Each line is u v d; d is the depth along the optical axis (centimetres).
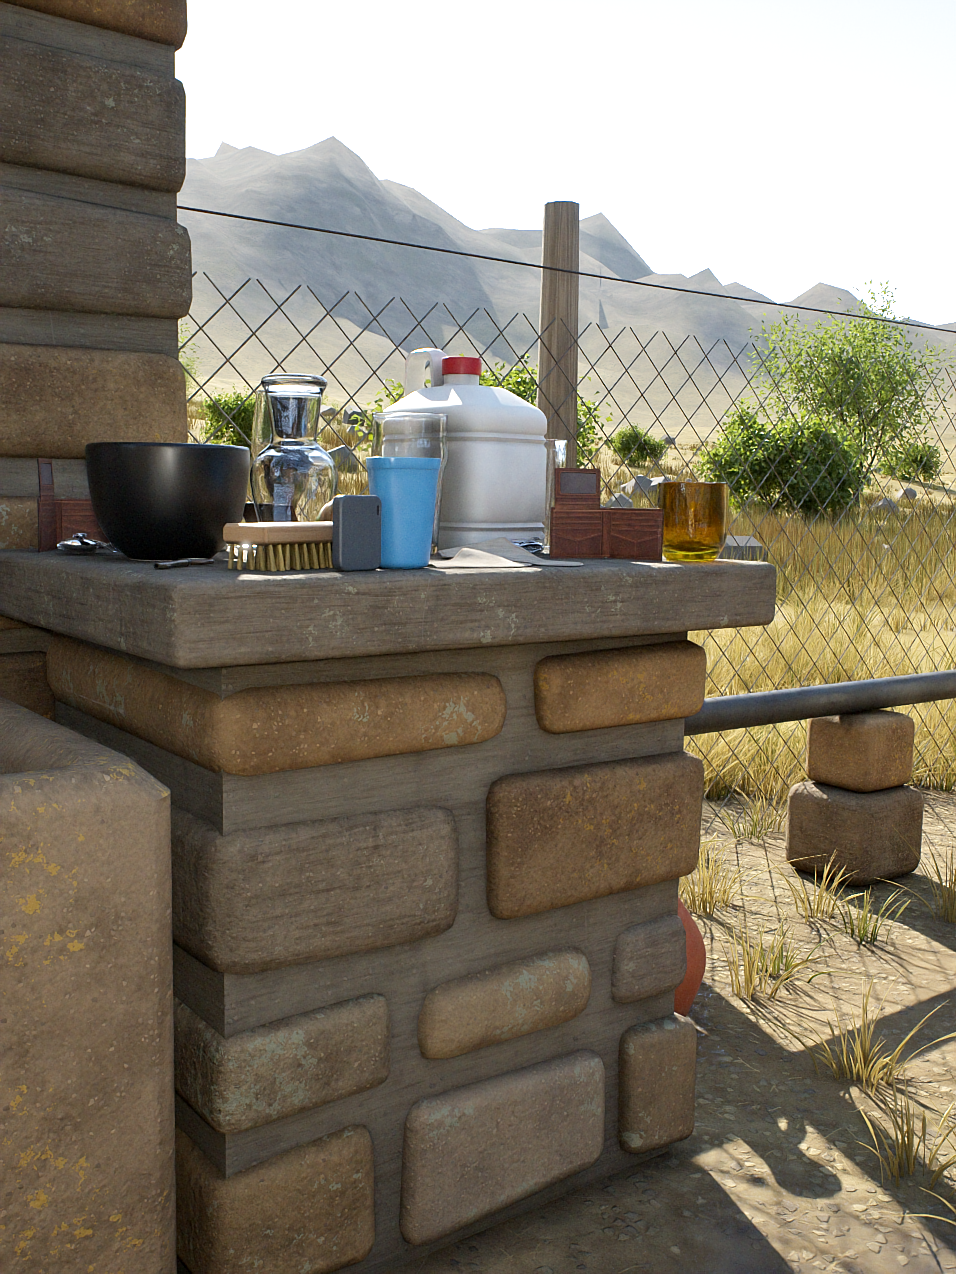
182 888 109.5
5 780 84.1
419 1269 121.7
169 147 145.4
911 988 194.0
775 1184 137.9
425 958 120.2
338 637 102.5
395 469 109.6
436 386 148.9
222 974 107.5
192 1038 110.8
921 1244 127.2
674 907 140.9
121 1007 87.7
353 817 113.1
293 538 107.7
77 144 139.1
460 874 121.7
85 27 140.3
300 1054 110.5
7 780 84.1
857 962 204.5
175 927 111.7
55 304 140.2
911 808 248.0
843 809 242.5
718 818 276.6
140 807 87.0
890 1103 156.8
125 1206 89.5
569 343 236.9
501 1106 125.2
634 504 2526.0
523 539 144.2
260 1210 109.9
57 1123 85.7
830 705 239.9
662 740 136.9
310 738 107.4
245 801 106.7
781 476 2513.0
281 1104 109.7
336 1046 112.7
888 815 243.5
